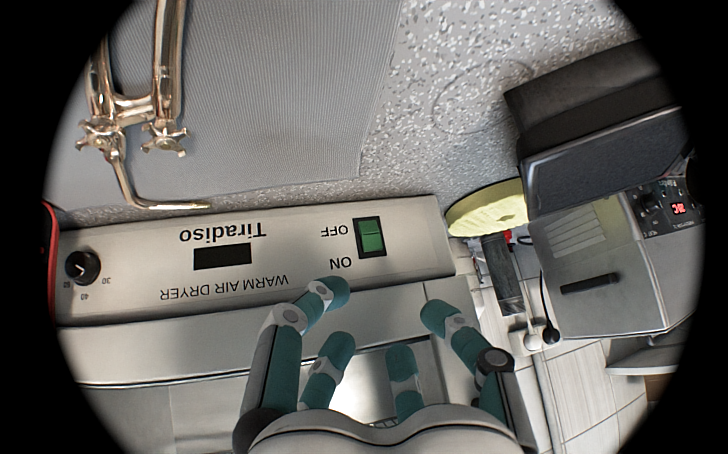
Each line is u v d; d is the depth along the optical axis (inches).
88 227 9.23
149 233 9.56
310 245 10.58
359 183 10.44
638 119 5.16
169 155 6.96
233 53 4.80
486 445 2.32
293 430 2.53
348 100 6.49
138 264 9.15
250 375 3.89
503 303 18.09
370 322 9.32
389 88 6.41
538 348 23.60
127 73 4.53
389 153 8.94
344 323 9.15
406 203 11.99
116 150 5.01
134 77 4.66
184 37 4.27
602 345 27.44
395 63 5.76
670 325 10.90
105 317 8.37
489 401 4.45
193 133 6.45
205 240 9.89
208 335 8.24
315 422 2.59
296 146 7.74
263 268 9.98
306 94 6.10
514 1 4.70
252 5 4.08
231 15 4.14
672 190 14.10
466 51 5.72
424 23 4.97
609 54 5.88
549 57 6.12
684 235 13.14
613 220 13.27
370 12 4.58
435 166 10.27
